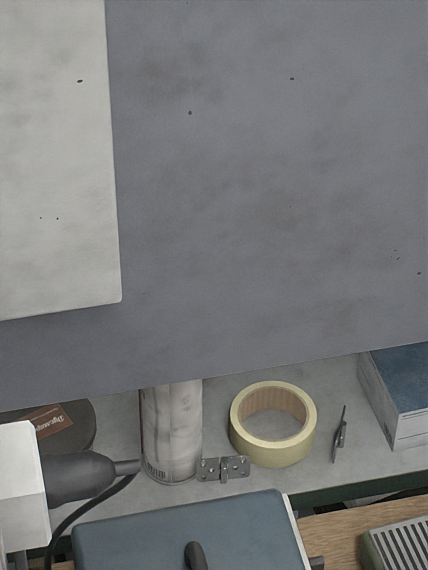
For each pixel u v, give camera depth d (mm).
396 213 1195
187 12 990
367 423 1545
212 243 1170
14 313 1129
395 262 1241
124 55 1005
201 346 1265
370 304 1276
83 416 1450
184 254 1172
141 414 1551
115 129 1054
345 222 1188
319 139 1110
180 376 1290
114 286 1133
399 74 1079
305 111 1085
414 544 1305
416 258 1244
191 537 1168
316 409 1559
